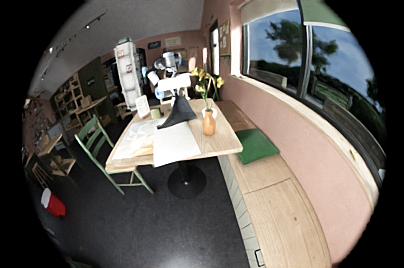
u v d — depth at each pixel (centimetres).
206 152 49.6
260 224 45.5
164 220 85.8
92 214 72.3
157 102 329.7
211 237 73.9
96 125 185.3
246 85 122.6
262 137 89.3
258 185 64.8
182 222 85.3
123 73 110.2
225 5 90.1
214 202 100.6
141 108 74.7
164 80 59.7
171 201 101.9
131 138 60.1
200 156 49.8
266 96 90.9
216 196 105.5
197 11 209.4
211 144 53.5
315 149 47.1
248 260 52.7
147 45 309.1
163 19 220.6
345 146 26.2
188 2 164.1
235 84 152.7
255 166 76.9
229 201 100.2
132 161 46.3
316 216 37.2
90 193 93.8
